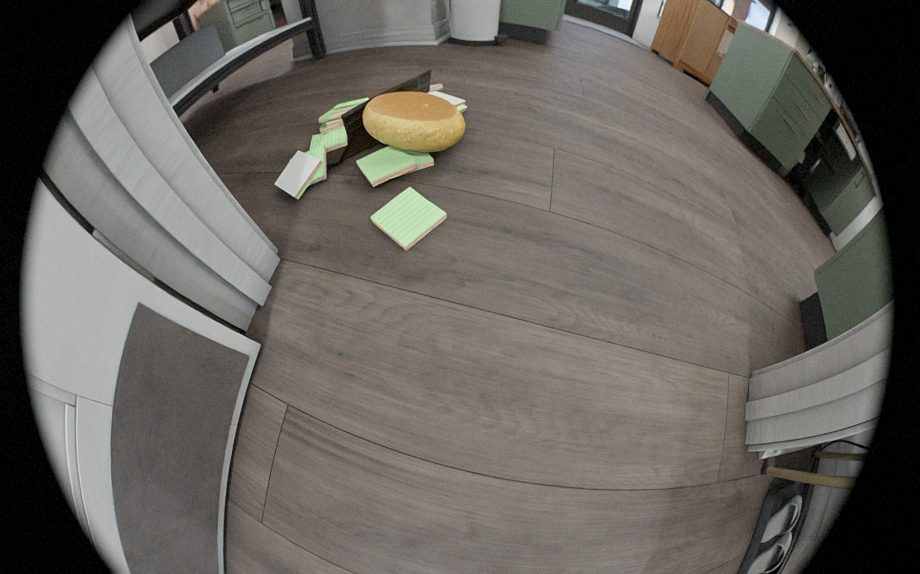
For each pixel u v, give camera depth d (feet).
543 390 0.948
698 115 2.296
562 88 1.935
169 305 0.484
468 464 0.847
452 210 1.260
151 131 0.300
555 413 0.914
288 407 0.902
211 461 0.639
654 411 0.895
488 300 1.084
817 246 1.554
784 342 0.973
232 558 0.559
